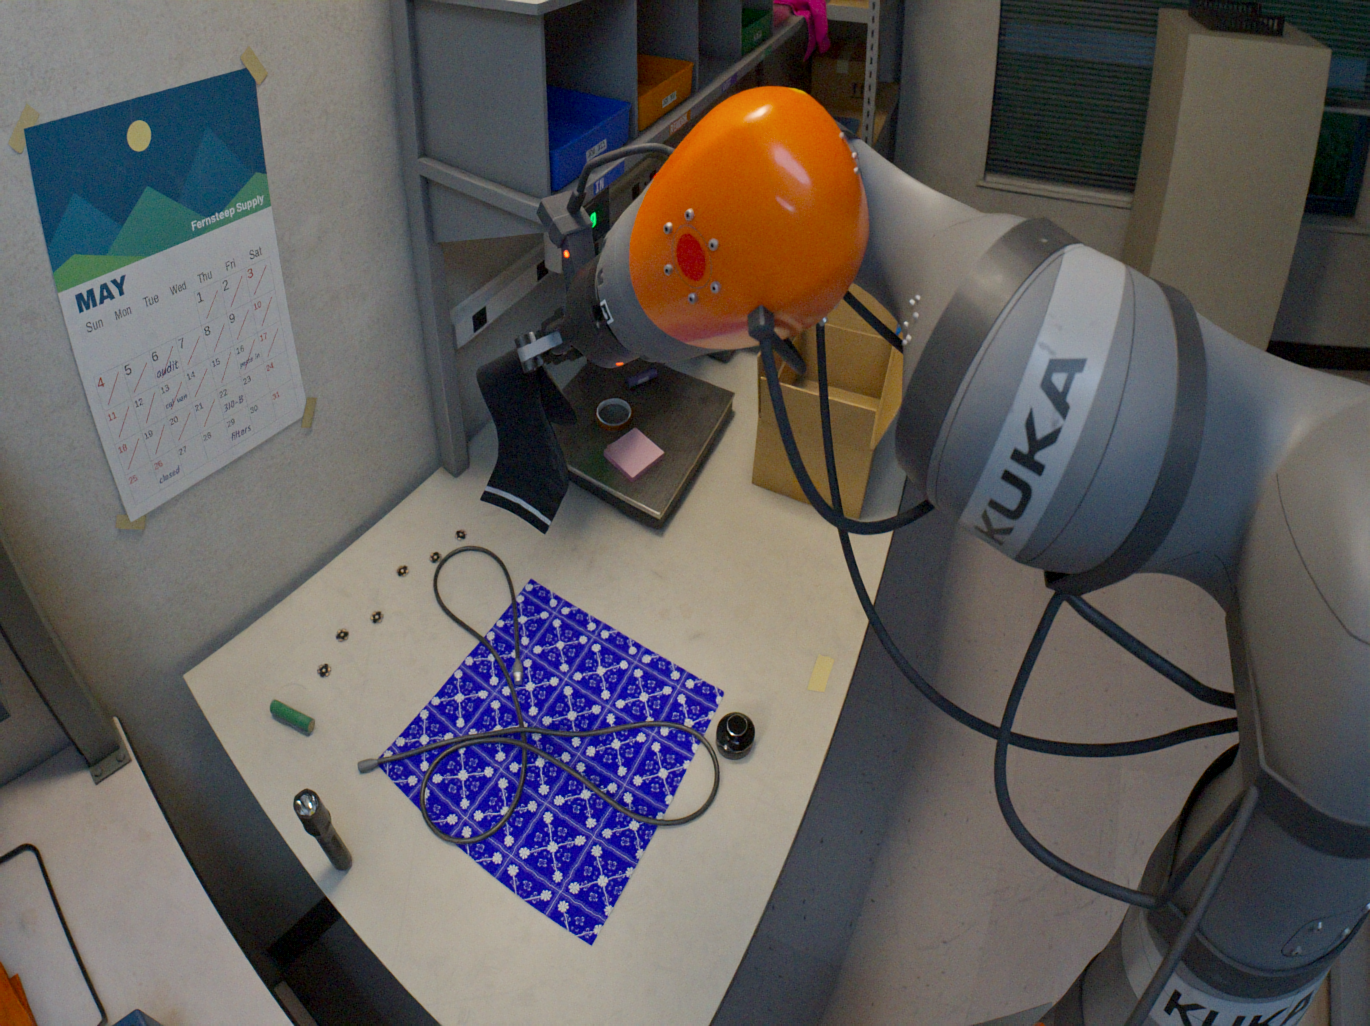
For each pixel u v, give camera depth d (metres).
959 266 0.275
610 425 1.048
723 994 0.302
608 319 0.421
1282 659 0.099
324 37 0.829
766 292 0.312
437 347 0.957
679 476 0.943
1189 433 0.168
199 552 0.643
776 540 0.851
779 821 0.467
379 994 0.595
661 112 1.033
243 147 0.729
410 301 0.979
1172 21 1.810
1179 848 0.110
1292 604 0.107
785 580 0.781
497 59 0.803
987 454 0.216
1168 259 1.700
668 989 0.313
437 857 0.440
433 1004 0.291
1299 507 0.128
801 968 0.639
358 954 0.665
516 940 0.363
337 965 0.632
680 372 1.183
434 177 0.890
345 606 0.742
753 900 0.389
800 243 0.303
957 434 0.229
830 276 0.303
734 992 0.619
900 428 0.263
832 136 0.328
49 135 0.521
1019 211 2.447
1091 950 0.438
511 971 0.332
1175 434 0.170
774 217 0.309
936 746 1.026
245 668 0.616
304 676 0.627
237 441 0.708
